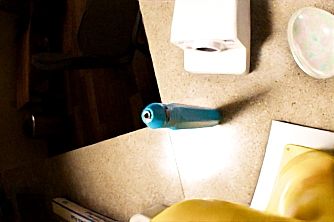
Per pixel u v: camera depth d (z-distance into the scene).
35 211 0.965
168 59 0.464
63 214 0.572
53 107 2.294
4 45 1.954
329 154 0.276
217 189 0.394
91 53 1.283
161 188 0.456
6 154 1.718
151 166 0.472
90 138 1.925
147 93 1.622
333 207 0.133
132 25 1.092
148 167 0.475
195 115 0.301
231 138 0.387
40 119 1.919
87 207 0.580
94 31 1.264
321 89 0.308
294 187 0.241
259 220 0.116
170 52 0.462
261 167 0.355
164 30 0.473
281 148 0.332
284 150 0.325
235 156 0.381
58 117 2.121
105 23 1.223
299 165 0.252
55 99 2.278
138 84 1.669
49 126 1.986
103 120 1.845
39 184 0.741
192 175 0.422
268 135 0.353
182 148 0.436
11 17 2.077
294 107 0.332
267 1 0.359
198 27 0.327
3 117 1.797
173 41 0.354
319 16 0.289
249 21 0.362
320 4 0.305
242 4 0.349
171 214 0.131
